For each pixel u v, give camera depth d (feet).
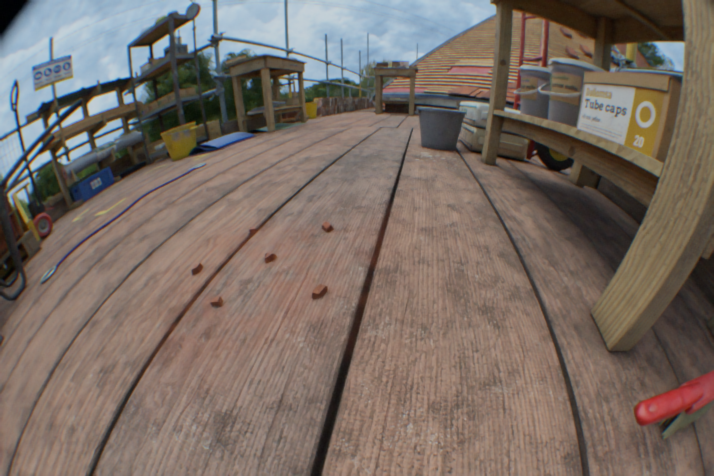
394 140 3.779
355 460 0.530
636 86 0.483
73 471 0.273
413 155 2.853
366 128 5.257
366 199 1.699
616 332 0.683
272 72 5.590
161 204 2.028
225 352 0.757
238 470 0.480
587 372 0.668
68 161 3.307
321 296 0.968
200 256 1.206
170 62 3.860
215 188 2.159
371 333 0.837
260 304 0.933
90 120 3.032
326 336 0.826
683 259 0.387
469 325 0.857
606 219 1.779
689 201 0.321
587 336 0.786
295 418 0.610
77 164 3.187
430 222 1.438
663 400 0.315
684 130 0.260
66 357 0.603
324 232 1.346
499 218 1.603
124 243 1.425
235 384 0.672
